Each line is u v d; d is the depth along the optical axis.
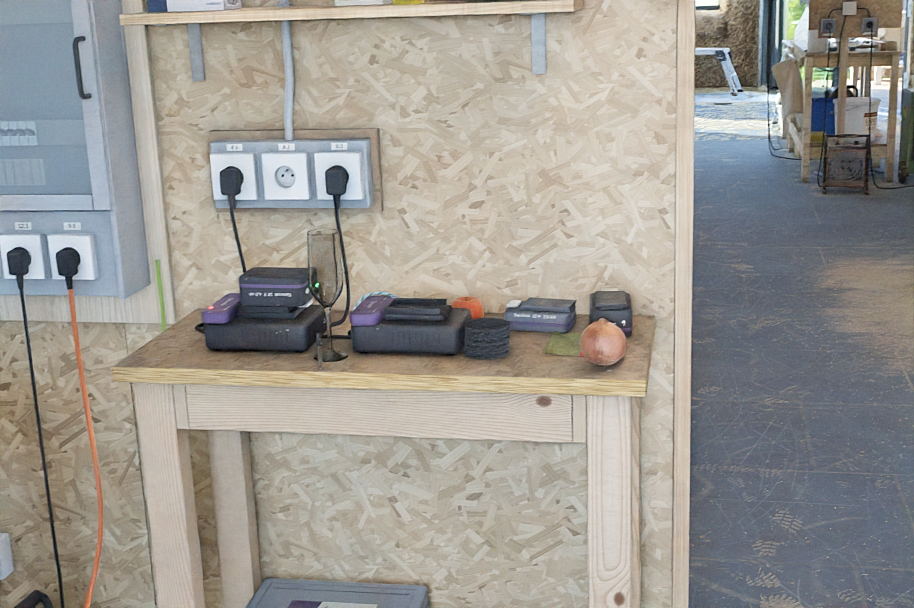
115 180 2.272
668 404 2.312
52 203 2.276
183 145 2.358
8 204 2.294
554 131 2.218
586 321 2.242
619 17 2.145
